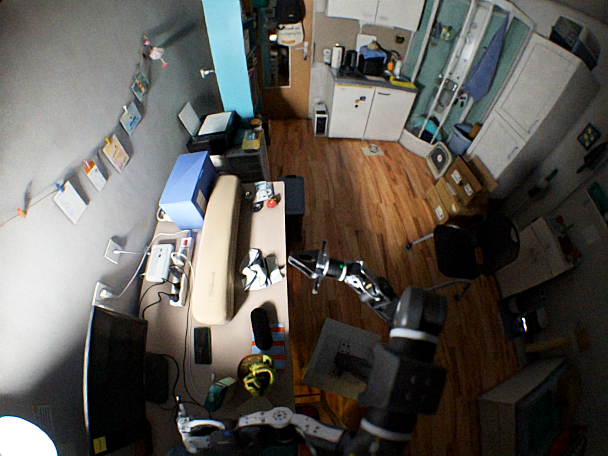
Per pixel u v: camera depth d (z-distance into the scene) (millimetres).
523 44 890
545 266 1029
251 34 1315
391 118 2253
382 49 1900
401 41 1750
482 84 1308
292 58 1999
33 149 245
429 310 345
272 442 323
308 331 1405
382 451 216
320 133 2568
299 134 2570
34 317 236
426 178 2279
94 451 172
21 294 208
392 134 2471
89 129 466
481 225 1246
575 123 733
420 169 2356
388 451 212
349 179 2177
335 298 1539
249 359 601
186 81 1170
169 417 511
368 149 2475
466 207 1620
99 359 351
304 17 1561
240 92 1343
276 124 2689
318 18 1579
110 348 409
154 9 570
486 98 1669
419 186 2196
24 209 239
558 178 1042
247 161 1629
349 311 1490
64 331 335
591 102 508
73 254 434
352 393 826
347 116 2230
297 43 1755
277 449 492
